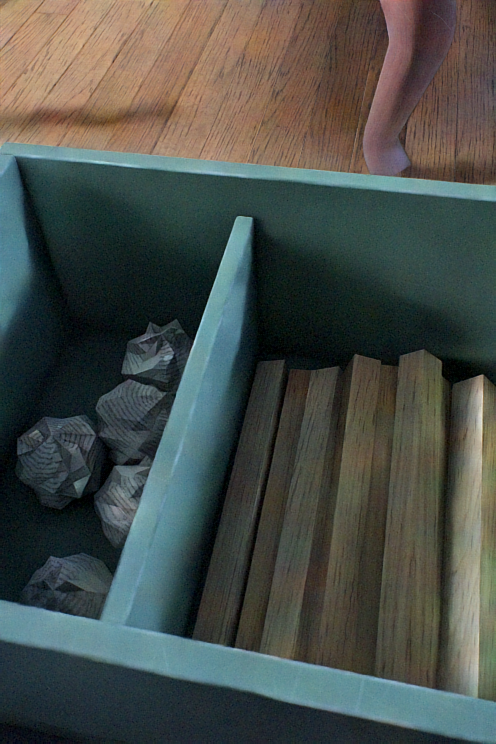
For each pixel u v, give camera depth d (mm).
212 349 370
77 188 450
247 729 278
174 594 359
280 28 971
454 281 445
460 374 514
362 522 404
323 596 376
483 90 847
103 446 452
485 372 506
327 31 960
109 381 529
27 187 459
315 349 526
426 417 436
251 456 459
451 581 384
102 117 842
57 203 464
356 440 438
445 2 563
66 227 480
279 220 436
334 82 873
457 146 775
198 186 429
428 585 371
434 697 229
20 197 453
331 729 248
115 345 553
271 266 468
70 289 531
